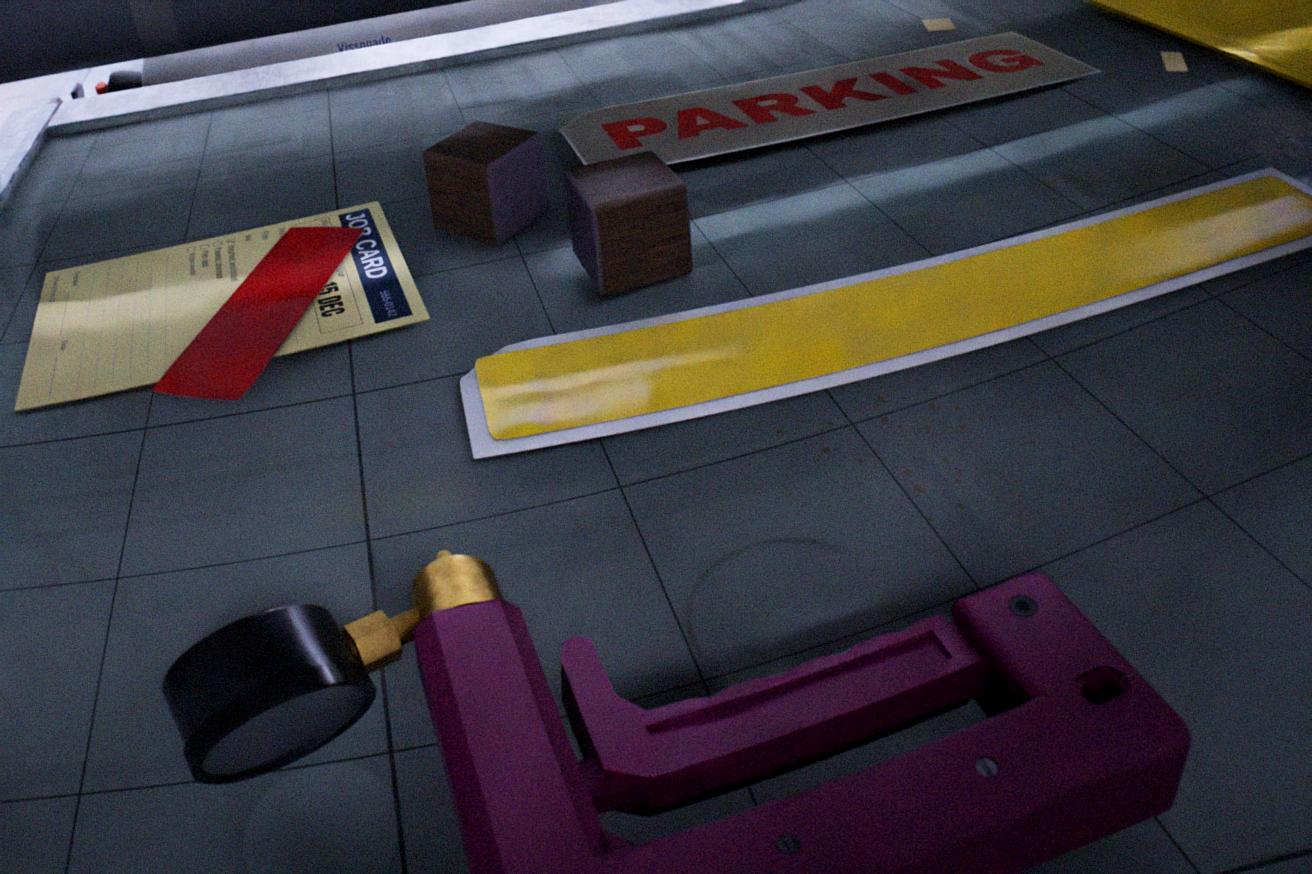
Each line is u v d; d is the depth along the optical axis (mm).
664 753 232
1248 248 425
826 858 194
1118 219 475
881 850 194
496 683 254
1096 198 526
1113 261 441
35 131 882
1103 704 219
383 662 282
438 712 251
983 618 251
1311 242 418
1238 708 242
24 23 761
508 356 455
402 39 1048
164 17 776
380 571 367
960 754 213
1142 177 536
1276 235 429
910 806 202
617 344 452
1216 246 433
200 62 1039
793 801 209
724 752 230
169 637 343
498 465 417
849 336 429
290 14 795
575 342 458
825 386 400
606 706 248
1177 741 206
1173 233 452
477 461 422
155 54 808
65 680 325
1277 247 421
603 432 396
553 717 245
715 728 239
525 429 403
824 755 239
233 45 1053
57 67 792
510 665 260
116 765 289
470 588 290
